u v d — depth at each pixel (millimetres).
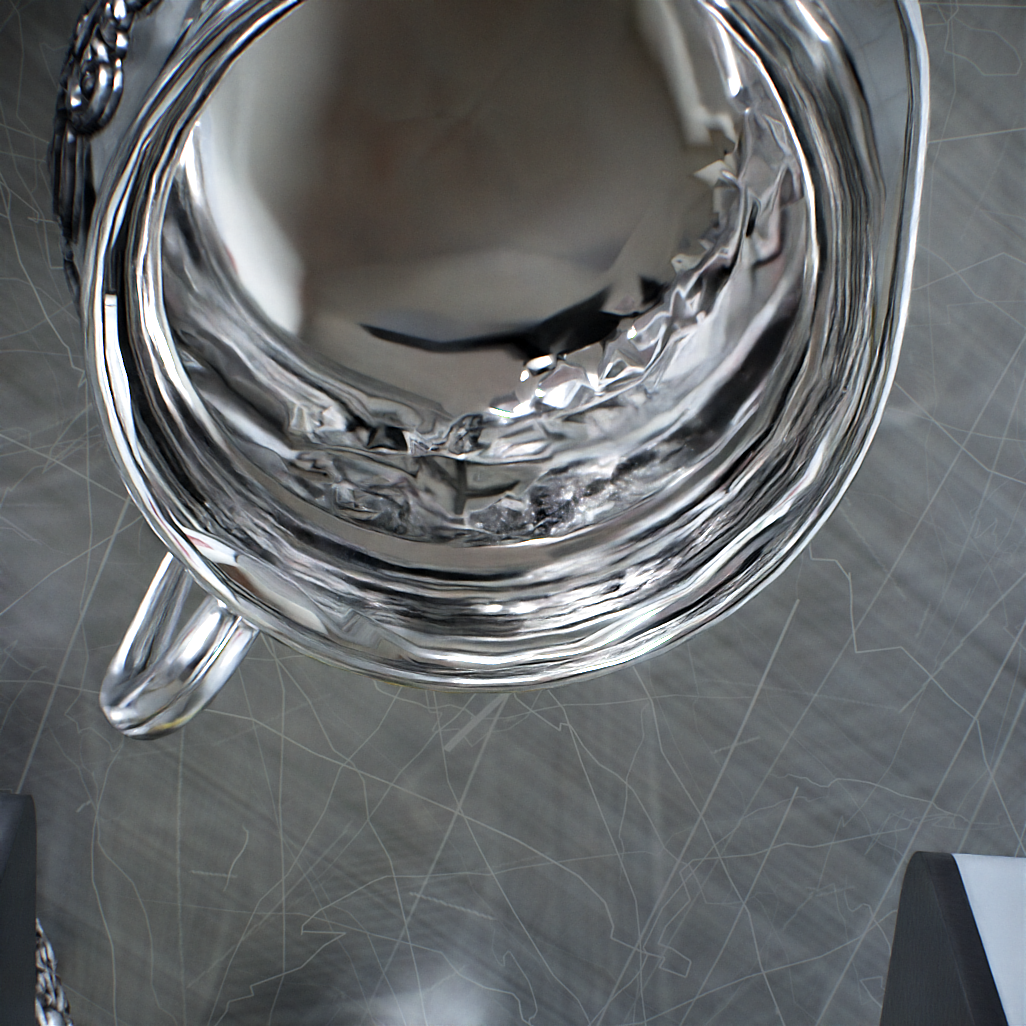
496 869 370
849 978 383
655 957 378
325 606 271
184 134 254
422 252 322
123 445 256
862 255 260
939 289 336
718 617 270
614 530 284
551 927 375
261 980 375
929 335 339
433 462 325
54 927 368
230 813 362
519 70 313
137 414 259
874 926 379
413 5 308
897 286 256
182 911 369
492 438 327
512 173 319
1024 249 334
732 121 316
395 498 320
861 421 263
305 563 273
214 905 369
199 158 312
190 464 266
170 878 366
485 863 369
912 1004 143
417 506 320
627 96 315
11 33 312
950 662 361
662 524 280
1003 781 370
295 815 363
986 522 351
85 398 333
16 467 337
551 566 282
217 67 247
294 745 358
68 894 366
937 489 349
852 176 257
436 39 310
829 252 265
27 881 143
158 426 262
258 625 265
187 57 240
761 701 361
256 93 311
